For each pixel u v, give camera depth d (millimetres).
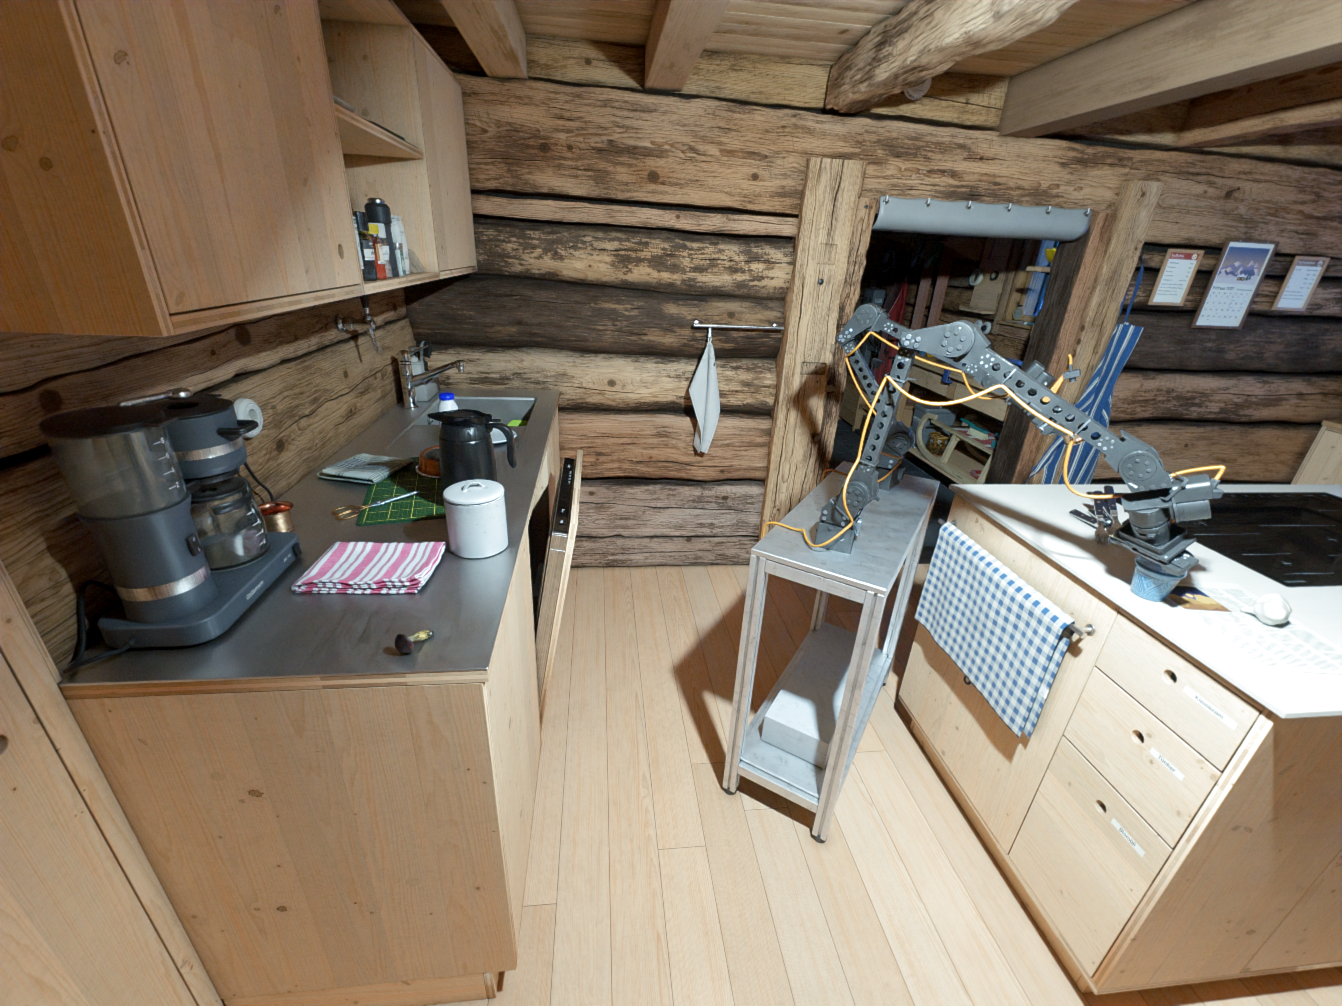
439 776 959
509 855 1135
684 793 1747
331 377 1688
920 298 4653
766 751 1720
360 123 1177
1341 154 2474
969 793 1636
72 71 534
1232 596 1175
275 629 938
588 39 2073
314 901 1055
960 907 1475
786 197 2320
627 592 2751
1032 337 2845
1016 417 2950
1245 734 936
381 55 1502
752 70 2155
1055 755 1326
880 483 1799
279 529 1222
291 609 990
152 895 972
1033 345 2840
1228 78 1509
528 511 1395
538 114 2109
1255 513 1598
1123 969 1189
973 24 1331
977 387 3441
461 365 2134
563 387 2568
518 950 1339
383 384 2103
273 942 1091
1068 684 1288
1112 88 1798
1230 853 1044
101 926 874
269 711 865
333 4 1360
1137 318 2708
